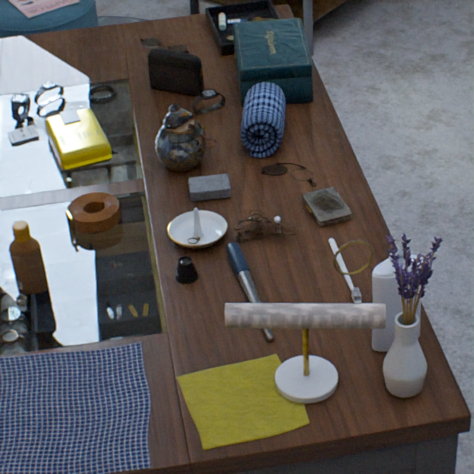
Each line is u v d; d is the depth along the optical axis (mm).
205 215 2119
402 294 1648
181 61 2476
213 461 1637
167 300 1938
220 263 2024
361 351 1832
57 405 1723
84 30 2808
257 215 2146
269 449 1654
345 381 1774
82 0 4141
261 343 1848
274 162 2298
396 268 1620
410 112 4225
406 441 1710
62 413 1709
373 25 4832
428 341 1851
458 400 1737
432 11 4948
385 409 1723
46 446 1650
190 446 1657
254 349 1836
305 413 1714
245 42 2535
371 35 4754
